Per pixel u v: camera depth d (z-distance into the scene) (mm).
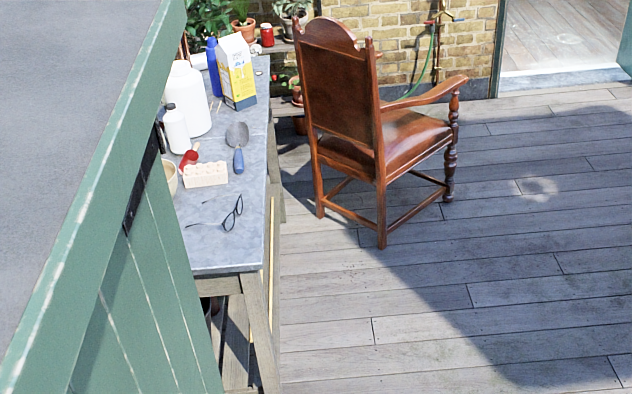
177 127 1966
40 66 595
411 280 2713
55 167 460
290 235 3014
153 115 601
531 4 5163
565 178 3220
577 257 2752
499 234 2911
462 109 3861
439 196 3063
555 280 2651
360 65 2334
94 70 592
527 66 4270
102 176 445
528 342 2401
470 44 3728
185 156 1996
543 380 2261
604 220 2936
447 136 2854
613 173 3224
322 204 3034
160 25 665
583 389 2219
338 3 3536
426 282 2697
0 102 536
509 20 4928
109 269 648
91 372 577
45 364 333
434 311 2565
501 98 3936
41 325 332
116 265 671
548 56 4368
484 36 3699
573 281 2639
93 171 443
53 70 589
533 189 3165
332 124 2659
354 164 2729
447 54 3759
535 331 2442
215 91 2340
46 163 464
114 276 661
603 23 4752
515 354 2361
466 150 3493
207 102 2323
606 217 2952
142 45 623
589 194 3100
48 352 337
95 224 423
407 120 2817
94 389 580
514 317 2505
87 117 521
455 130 2868
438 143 2827
